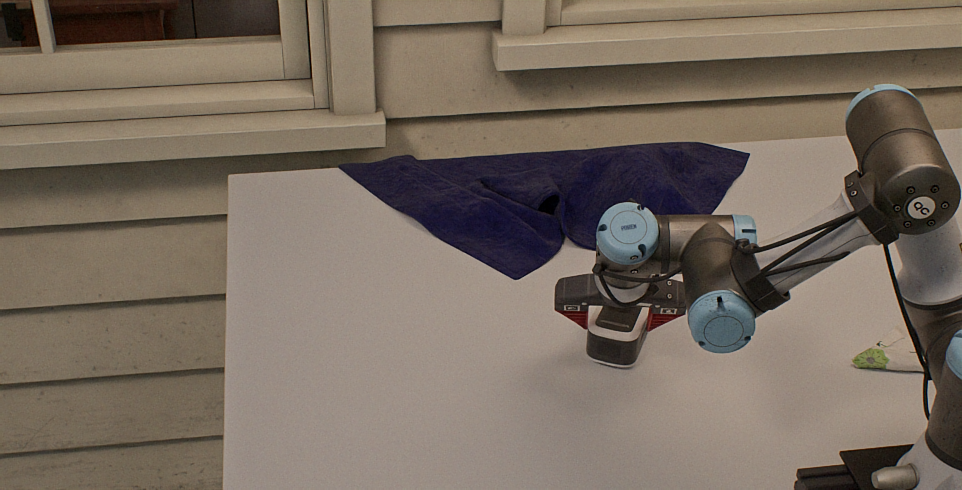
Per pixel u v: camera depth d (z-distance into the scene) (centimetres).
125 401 248.1
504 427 151.9
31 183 219.0
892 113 123.6
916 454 134.6
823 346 165.3
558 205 185.0
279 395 156.1
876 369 161.6
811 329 168.2
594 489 143.7
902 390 158.4
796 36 217.2
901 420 153.8
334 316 169.3
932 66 230.7
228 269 177.8
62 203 221.4
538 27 213.3
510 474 145.5
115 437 251.6
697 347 164.8
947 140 210.3
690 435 151.2
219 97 216.5
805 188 197.4
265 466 146.0
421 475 145.2
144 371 243.5
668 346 164.9
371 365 161.1
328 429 151.3
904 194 116.1
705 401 156.2
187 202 224.6
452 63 217.6
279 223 187.5
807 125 234.8
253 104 216.7
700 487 144.1
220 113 216.8
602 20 217.1
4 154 208.8
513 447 149.1
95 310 236.0
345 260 179.9
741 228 133.8
